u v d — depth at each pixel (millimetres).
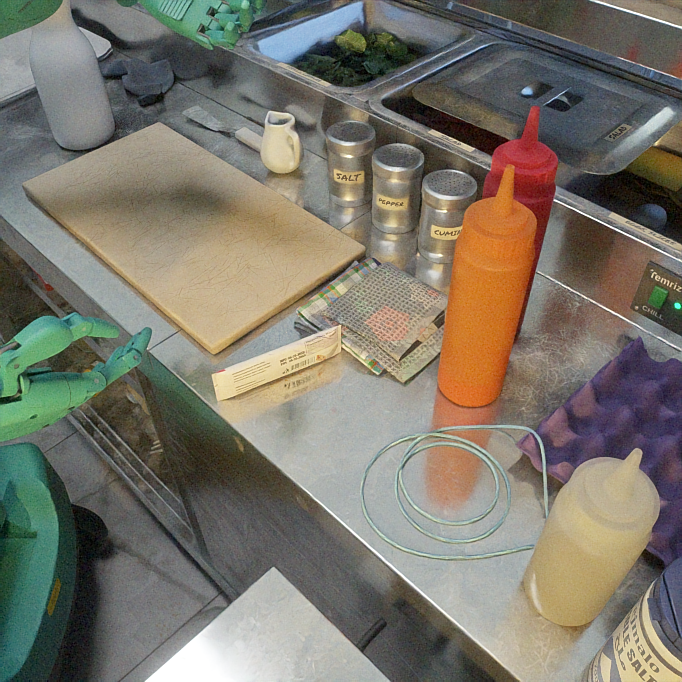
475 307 612
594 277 801
